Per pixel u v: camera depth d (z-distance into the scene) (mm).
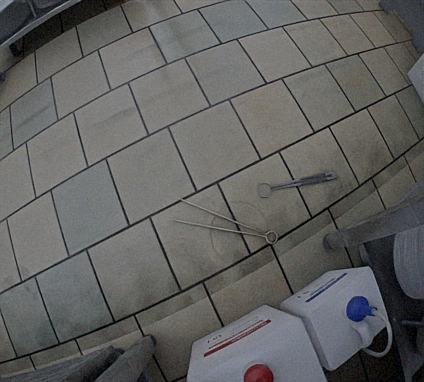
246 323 597
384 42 955
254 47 900
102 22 932
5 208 749
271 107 841
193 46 895
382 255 584
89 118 825
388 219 430
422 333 478
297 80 870
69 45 906
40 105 839
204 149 803
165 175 783
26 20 768
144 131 814
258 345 428
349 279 520
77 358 510
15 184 769
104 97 843
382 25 988
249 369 385
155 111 831
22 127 819
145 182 777
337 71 890
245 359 420
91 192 768
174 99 841
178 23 924
